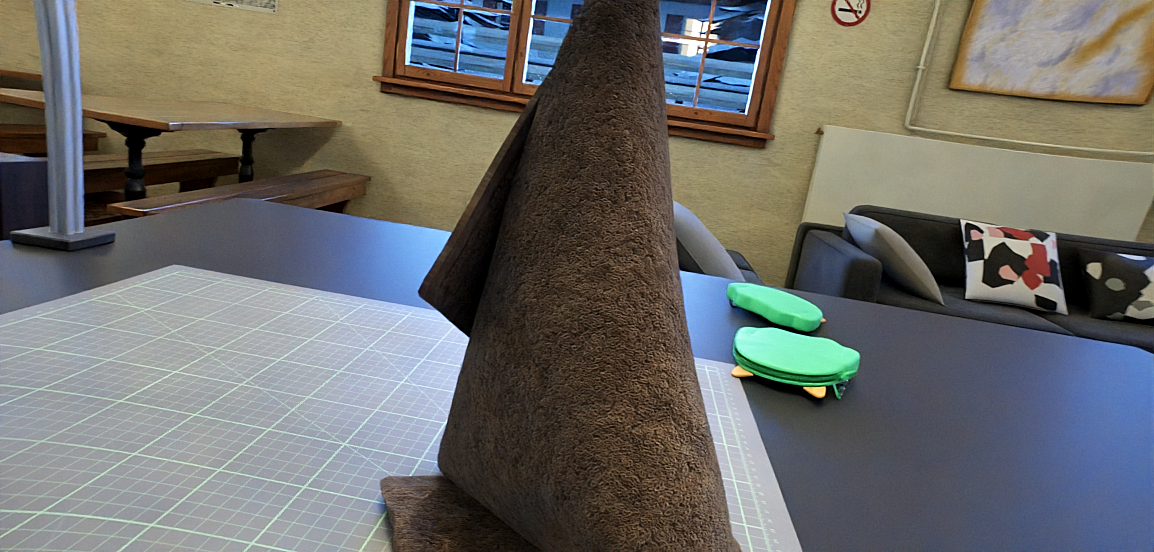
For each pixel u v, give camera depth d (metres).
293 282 0.730
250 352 0.533
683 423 0.257
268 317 0.612
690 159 3.804
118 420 0.412
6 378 0.449
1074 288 3.212
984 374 0.767
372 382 0.511
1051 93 3.566
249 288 0.682
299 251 0.856
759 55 3.626
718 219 3.851
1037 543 0.438
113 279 0.659
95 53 4.070
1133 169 3.492
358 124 3.977
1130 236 3.552
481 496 0.326
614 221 0.276
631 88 0.292
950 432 0.588
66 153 0.726
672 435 0.253
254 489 0.364
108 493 0.347
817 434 0.543
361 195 3.873
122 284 0.641
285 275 0.750
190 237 0.847
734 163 3.782
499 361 0.300
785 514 0.415
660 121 0.303
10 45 4.115
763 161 3.763
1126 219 3.538
